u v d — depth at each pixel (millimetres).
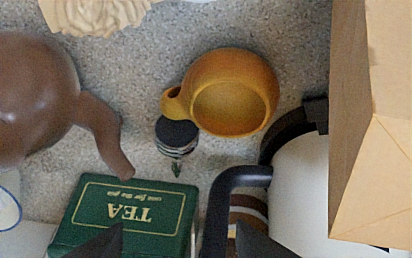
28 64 538
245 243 209
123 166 556
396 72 285
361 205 294
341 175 305
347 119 328
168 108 568
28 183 749
